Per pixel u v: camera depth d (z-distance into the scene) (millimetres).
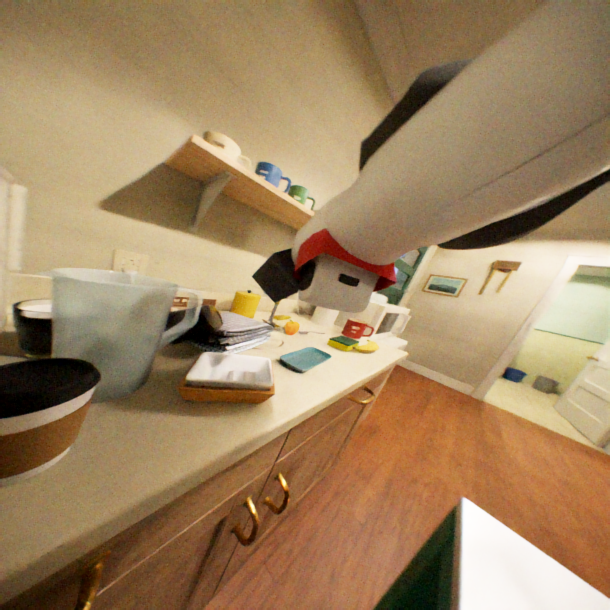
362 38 714
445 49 756
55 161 397
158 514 204
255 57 536
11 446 123
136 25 393
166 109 468
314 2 573
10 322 346
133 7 383
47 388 126
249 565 587
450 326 2387
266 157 666
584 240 1796
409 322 2687
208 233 645
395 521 790
